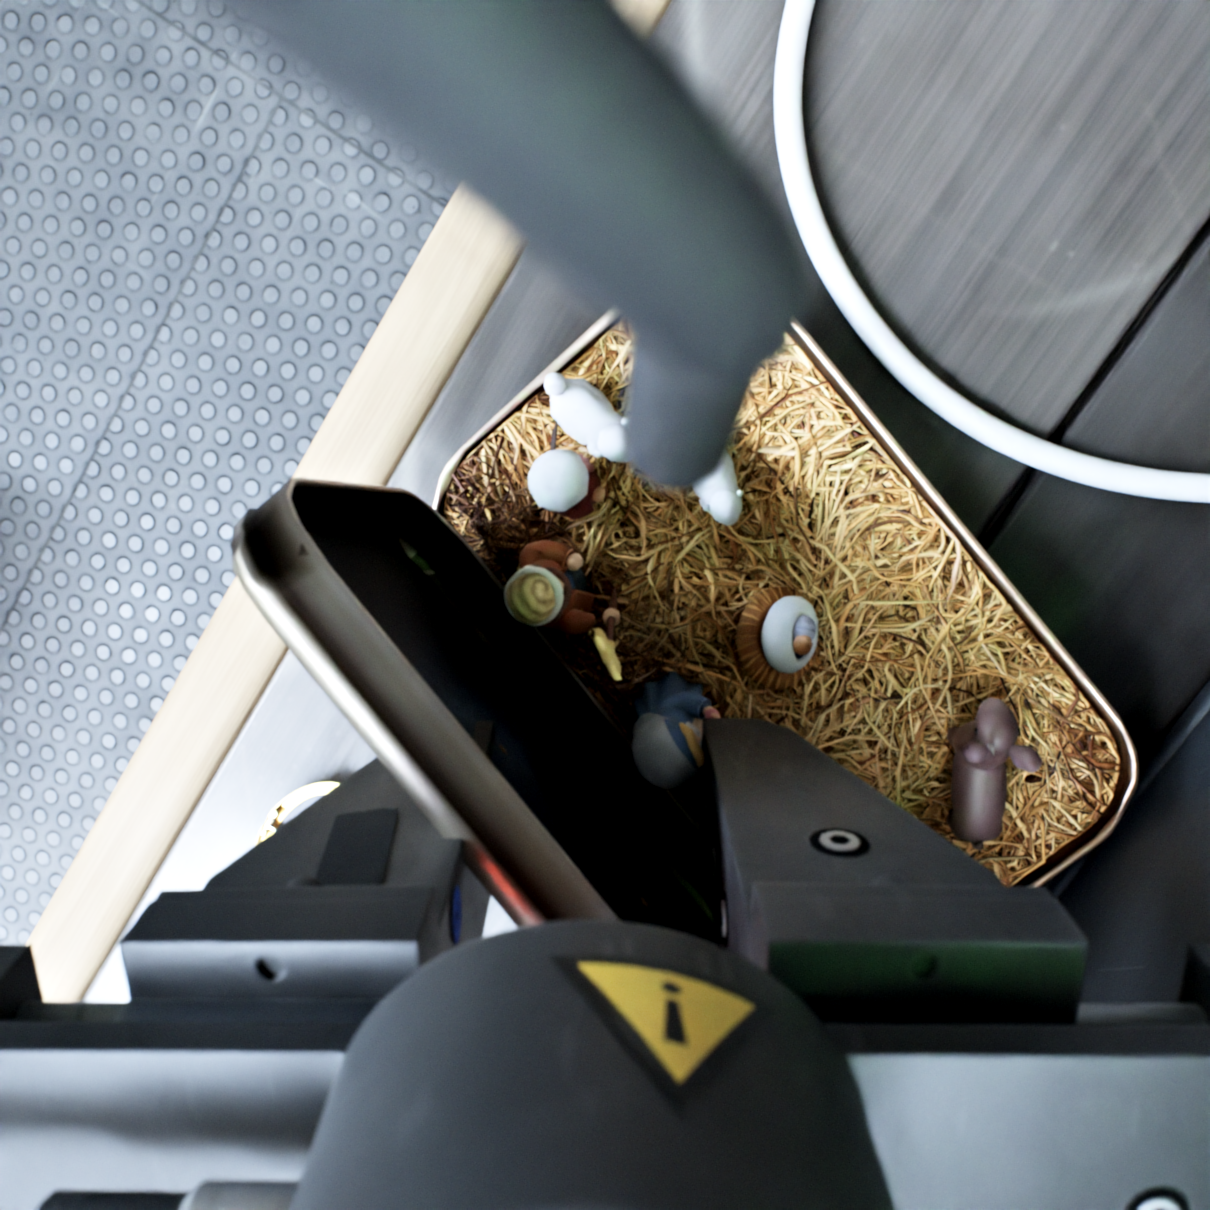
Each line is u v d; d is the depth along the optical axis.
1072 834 0.232
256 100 1.161
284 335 1.190
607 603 0.231
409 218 1.153
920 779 0.233
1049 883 0.244
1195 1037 0.109
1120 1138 0.110
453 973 0.102
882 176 0.235
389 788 0.174
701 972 0.099
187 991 0.123
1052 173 0.230
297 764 0.273
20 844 1.321
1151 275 0.230
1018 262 0.233
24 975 0.131
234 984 0.122
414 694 0.155
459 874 0.152
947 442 0.240
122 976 0.288
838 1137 0.089
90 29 1.178
